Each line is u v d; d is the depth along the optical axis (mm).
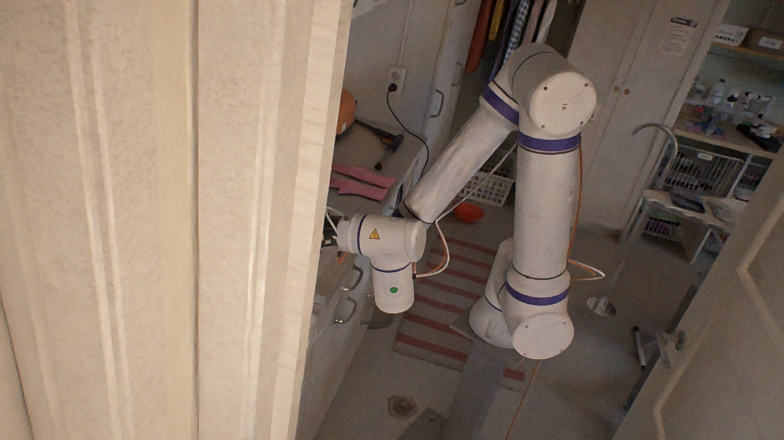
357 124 2600
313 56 469
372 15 2428
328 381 1990
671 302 3443
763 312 1091
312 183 527
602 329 3082
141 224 425
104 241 399
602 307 3159
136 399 494
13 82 344
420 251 1296
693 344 1345
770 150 3428
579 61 3494
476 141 1312
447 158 1351
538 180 1202
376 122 2654
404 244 1255
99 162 367
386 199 2024
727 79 3851
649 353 2976
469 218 3741
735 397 1109
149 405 521
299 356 649
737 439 1054
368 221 1296
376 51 2497
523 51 1229
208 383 600
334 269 1607
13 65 338
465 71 3654
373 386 2435
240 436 630
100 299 419
